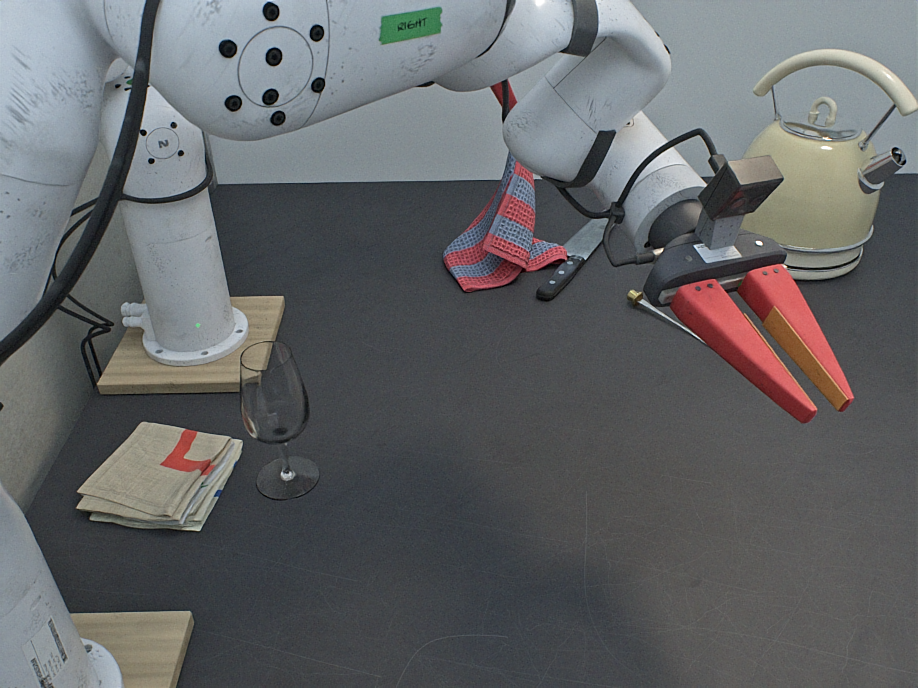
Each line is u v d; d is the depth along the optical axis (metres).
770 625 0.694
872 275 1.161
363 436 0.892
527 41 0.534
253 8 0.336
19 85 0.364
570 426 0.903
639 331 1.052
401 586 0.730
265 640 0.686
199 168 0.879
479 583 0.732
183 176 0.862
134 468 0.830
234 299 1.090
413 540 0.773
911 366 0.987
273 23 0.343
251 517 0.798
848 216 1.089
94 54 0.405
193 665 0.668
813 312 1.085
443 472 0.846
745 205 0.602
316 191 1.401
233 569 0.747
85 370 1.064
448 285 1.147
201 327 0.963
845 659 0.668
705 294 0.606
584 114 0.636
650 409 0.926
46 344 0.966
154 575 0.742
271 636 0.689
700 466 0.851
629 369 0.987
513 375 0.979
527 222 1.121
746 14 1.283
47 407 0.968
